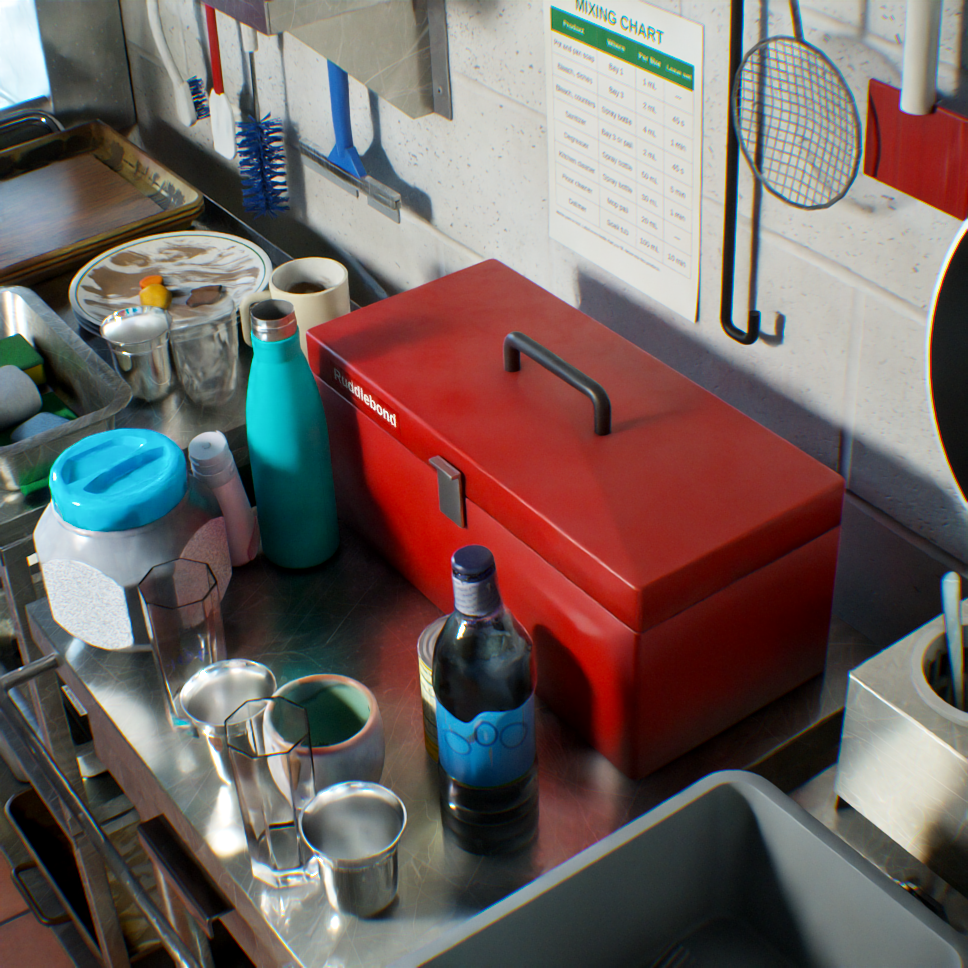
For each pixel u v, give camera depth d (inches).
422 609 58.26
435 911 47.11
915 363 50.56
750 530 48.20
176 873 54.54
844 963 42.11
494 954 41.14
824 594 51.75
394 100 68.35
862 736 46.21
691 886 44.75
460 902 47.31
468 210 70.48
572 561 49.01
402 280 77.74
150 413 68.62
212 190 93.20
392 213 72.35
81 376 68.12
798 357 55.38
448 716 46.20
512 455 52.30
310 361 60.12
